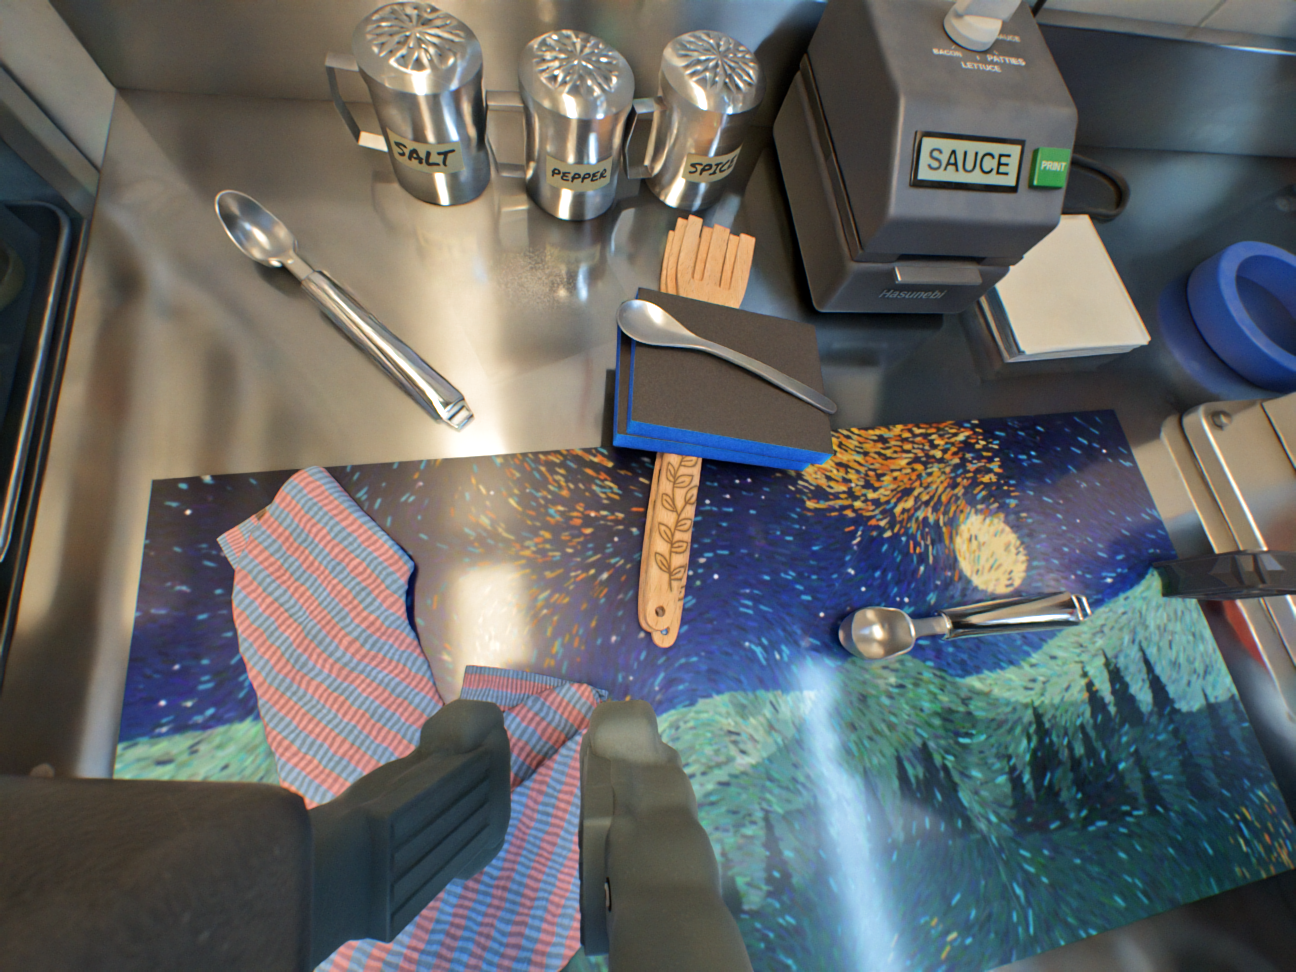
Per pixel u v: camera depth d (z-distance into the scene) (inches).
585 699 11.37
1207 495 16.93
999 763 12.92
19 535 15.49
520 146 16.45
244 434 12.35
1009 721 13.30
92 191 17.04
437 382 13.23
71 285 17.13
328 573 11.14
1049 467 16.00
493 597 12.07
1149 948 12.33
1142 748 13.70
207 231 13.76
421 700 11.02
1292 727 14.83
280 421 12.59
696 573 13.07
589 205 15.40
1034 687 13.70
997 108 12.61
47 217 17.94
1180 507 16.59
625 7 14.50
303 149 15.04
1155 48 17.95
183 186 14.04
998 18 12.79
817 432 12.05
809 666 12.84
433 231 14.95
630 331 11.81
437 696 11.17
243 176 14.44
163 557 11.16
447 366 13.76
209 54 14.13
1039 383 17.16
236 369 12.79
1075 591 14.81
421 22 12.25
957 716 13.10
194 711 10.43
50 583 10.79
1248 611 15.80
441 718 4.76
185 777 10.09
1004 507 15.27
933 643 13.59
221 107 15.00
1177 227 20.99
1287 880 13.42
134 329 12.66
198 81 14.70
